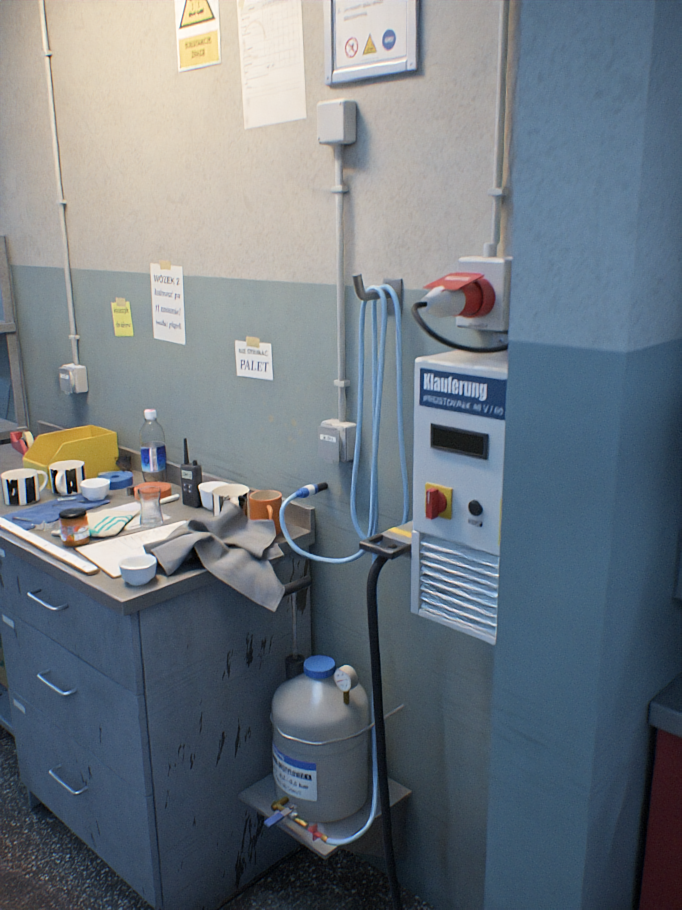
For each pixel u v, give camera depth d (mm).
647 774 1213
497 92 1490
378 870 2208
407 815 2086
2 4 2639
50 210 2692
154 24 2142
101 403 2717
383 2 1638
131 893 2144
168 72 2142
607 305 922
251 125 1969
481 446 1446
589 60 881
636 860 1247
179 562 1840
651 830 1212
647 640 1118
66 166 2572
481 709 1843
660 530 1080
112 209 2445
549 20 902
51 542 2036
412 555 1617
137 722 1833
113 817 2023
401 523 1896
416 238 1704
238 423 2237
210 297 2211
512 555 1081
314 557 1942
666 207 924
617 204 891
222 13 1961
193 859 2016
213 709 1973
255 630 2025
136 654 1787
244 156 2009
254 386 2159
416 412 1537
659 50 848
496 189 1528
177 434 2449
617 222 895
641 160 865
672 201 932
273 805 1924
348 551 2039
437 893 2068
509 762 1157
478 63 1526
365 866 2222
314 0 1762
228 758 2038
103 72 2338
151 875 1942
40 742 2252
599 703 1041
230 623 1961
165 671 1848
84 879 2192
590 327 942
